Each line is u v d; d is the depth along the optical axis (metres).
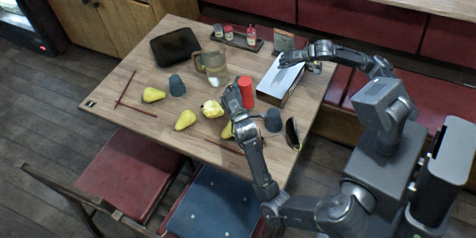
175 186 2.202
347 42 2.307
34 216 2.149
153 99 1.730
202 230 1.563
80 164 2.352
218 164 1.515
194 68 1.889
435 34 1.961
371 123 1.056
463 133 1.037
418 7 1.767
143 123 1.681
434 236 1.116
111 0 2.379
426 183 1.010
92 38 2.826
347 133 2.153
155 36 2.080
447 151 1.004
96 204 1.374
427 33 1.978
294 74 1.722
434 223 1.103
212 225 1.574
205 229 1.565
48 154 2.420
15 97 2.777
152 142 1.904
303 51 1.538
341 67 2.173
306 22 2.295
